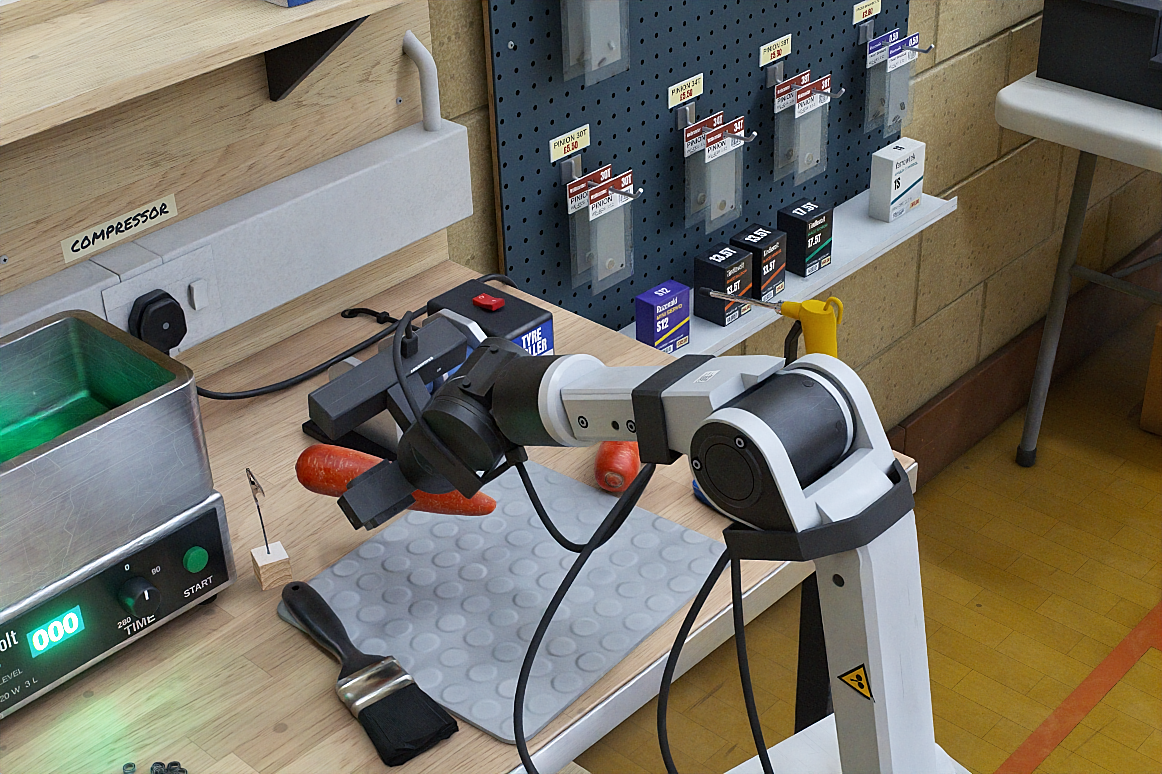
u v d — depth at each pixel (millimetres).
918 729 963
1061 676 2493
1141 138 2349
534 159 1866
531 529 1395
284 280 1593
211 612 1321
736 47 2071
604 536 1000
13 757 1186
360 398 1186
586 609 1304
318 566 1368
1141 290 2658
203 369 1622
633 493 958
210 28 1334
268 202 1565
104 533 1212
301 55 1505
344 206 1618
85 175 1447
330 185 1596
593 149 1935
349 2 1381
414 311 1696
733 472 903
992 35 2598
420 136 1687
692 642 1287
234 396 1561
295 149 1613
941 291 2761
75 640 1223
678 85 2008
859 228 2312
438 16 1721
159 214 1520
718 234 2181
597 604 1309
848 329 2573
